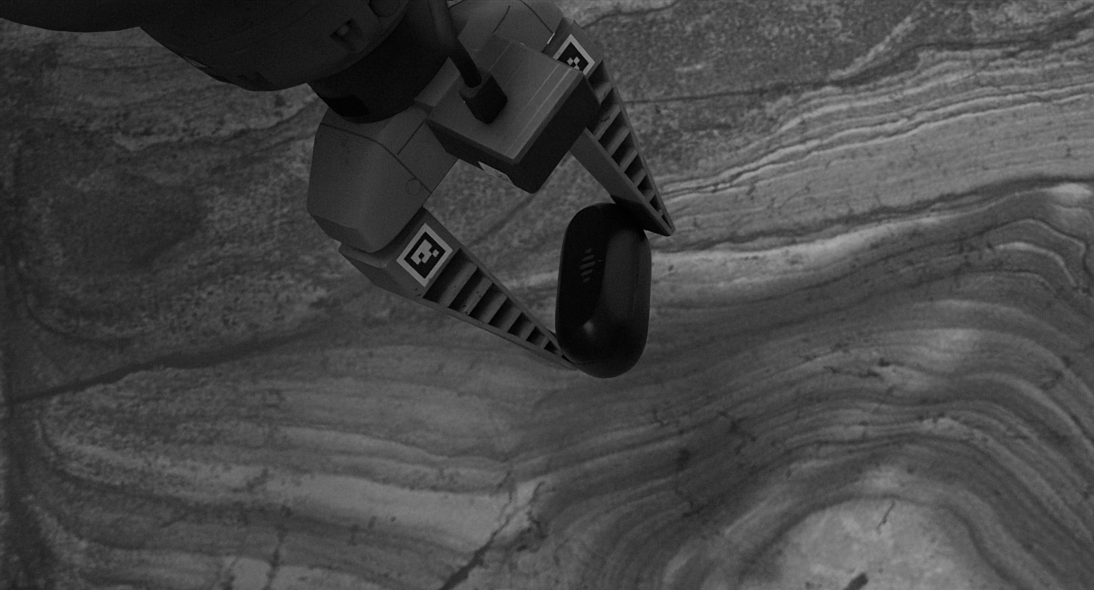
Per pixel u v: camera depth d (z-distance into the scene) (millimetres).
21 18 590
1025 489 938
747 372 970
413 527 934
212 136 1042
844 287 992
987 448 948
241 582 923
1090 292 988
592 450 952
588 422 959
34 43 1073
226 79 697
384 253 742
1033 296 987
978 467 944
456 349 979
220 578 924
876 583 917
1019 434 951
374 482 946
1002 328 979
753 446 951
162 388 972
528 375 971
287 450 955
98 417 965
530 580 921
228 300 995
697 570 922
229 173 1031
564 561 925
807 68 1056
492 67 706
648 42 1066
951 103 1043
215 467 951
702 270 998
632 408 962
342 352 979
